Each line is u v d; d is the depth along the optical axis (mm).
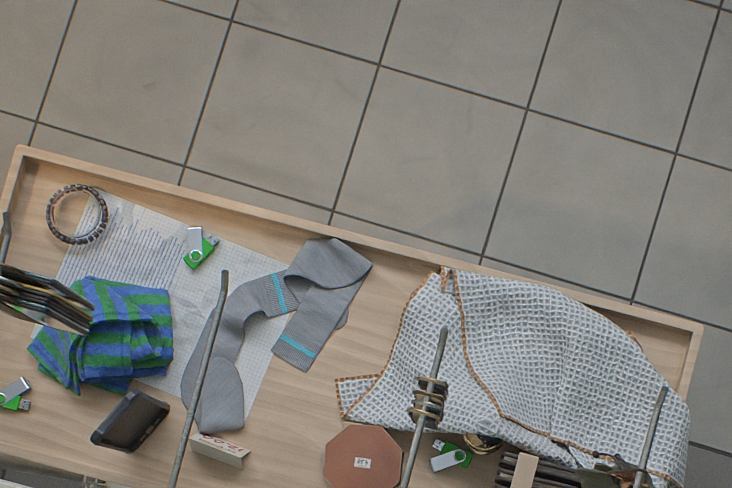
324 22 2325
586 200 2309
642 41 2324
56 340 1487
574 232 2306
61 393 1506
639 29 2325
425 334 1461
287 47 2323
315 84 2319
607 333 1468
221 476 1501
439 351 915
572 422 1479
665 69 2321
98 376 1458
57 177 1519
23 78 2319
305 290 1509
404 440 1503
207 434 1500
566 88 2319
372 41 2324
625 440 1486
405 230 2306
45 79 2319
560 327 1465
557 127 2316
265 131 2315
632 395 1483
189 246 1504
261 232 1516
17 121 2315
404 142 2314
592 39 2324
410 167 2312
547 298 1465
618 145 2314
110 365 1454
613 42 2324
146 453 1502
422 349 1460
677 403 1474
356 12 2326
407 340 1480
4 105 2317
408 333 1479
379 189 2310
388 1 2327
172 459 1502
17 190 1509
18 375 1507
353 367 1508
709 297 2300
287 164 2312
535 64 2322
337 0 2327
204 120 2316
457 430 1415
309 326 1507
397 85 2320
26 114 2316
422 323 1463
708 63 2322
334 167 2312
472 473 1501
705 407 2289
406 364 1476
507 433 1402
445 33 2325
